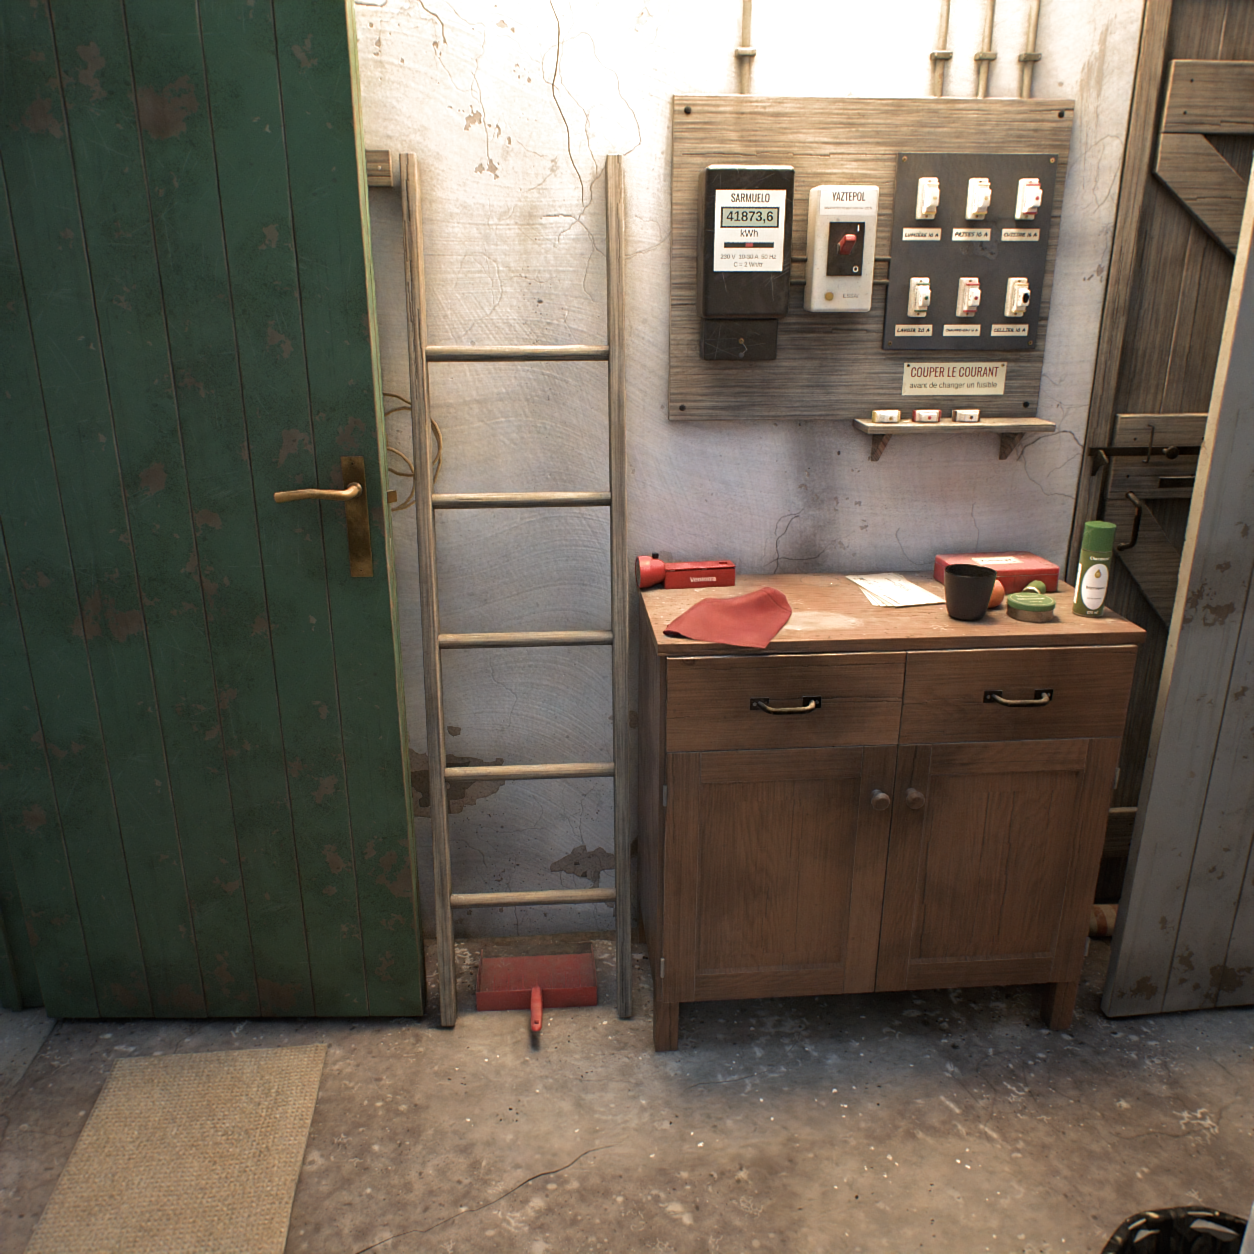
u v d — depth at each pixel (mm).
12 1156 1776
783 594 1890
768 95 1814
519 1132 1829
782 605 1878
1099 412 2066
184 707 1860
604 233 1888
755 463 2046
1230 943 2053
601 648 2151
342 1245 1616
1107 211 1941
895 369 1986
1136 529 2101
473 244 1878
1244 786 1934
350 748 1888
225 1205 1676
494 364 1948
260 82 1533
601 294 1922
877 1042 2040
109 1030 2071
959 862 1903
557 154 1841
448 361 1858
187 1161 1759
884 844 1876
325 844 1953
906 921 1934
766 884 1888
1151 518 2149
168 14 1504
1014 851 1904
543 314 1926
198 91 1537
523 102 1809
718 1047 2030
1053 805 1879
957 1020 2100
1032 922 1959
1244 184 1945
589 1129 1835
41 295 1629
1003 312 1954
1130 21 1839
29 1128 1834
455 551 2060
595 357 1869
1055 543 2147
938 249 1908
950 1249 1607
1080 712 1819
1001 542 2138
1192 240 1991
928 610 1893
